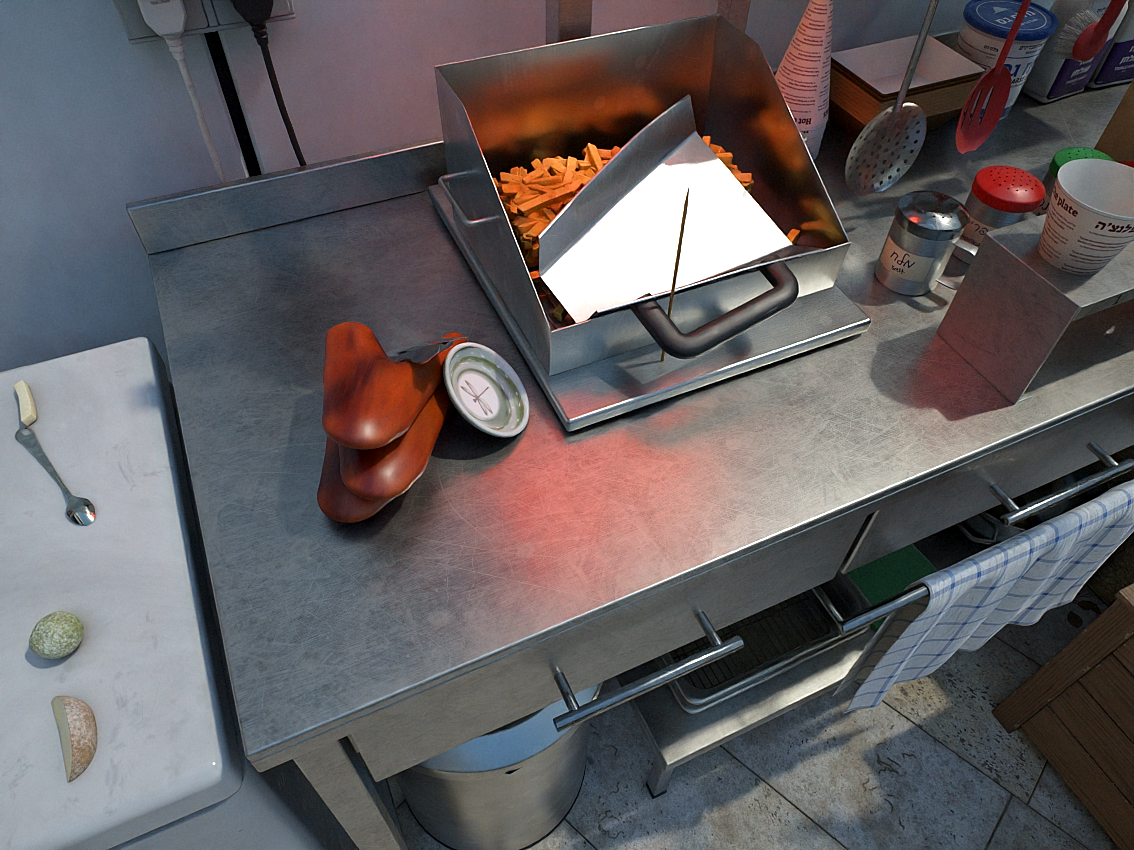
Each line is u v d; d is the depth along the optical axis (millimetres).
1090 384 789
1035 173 1033
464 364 730
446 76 792
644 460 715
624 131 922
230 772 589
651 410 753
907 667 1089
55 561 680
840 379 785
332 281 862
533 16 944
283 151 931
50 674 616
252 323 817
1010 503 813
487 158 870
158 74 819
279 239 907
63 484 728
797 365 797
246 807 651
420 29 899
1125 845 1277
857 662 1041
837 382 783
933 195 827
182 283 854
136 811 562
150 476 739
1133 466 849
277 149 926
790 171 844
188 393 753
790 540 686
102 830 557
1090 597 1627
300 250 895
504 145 869
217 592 621
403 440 645
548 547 654
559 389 738
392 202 958
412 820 1327
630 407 736
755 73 847
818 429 743
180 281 856
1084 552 1036
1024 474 850
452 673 587
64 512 712
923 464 719
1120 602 1138
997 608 1058
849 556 805
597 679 737
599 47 841
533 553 650
